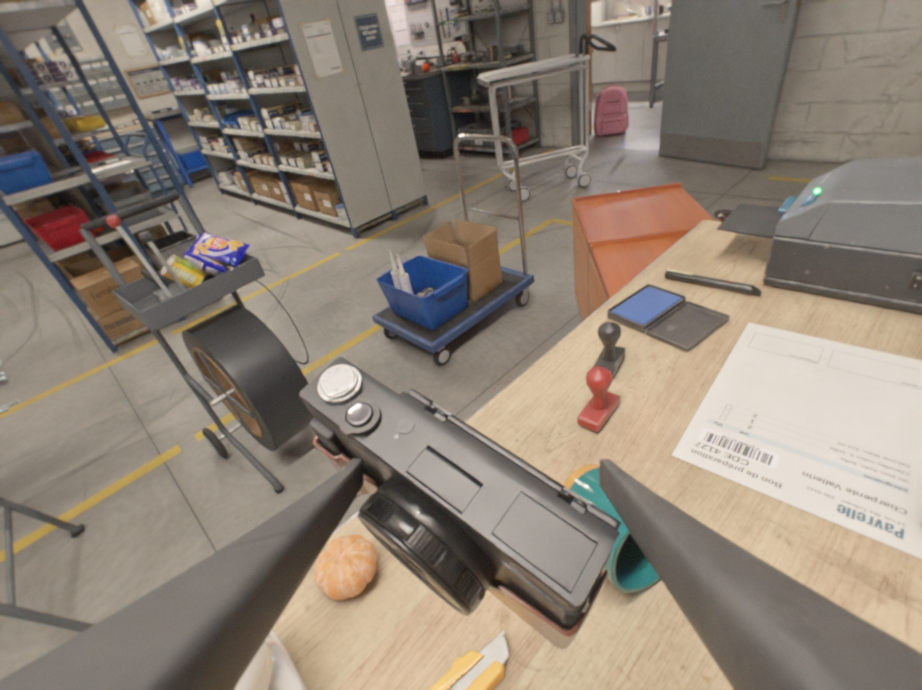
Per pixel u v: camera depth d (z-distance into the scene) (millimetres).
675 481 501
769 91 3247
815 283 709
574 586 123
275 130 3792
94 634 66
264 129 3940
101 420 2302
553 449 562
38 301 3750
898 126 3077
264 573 85
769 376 601
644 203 1852
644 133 4852
